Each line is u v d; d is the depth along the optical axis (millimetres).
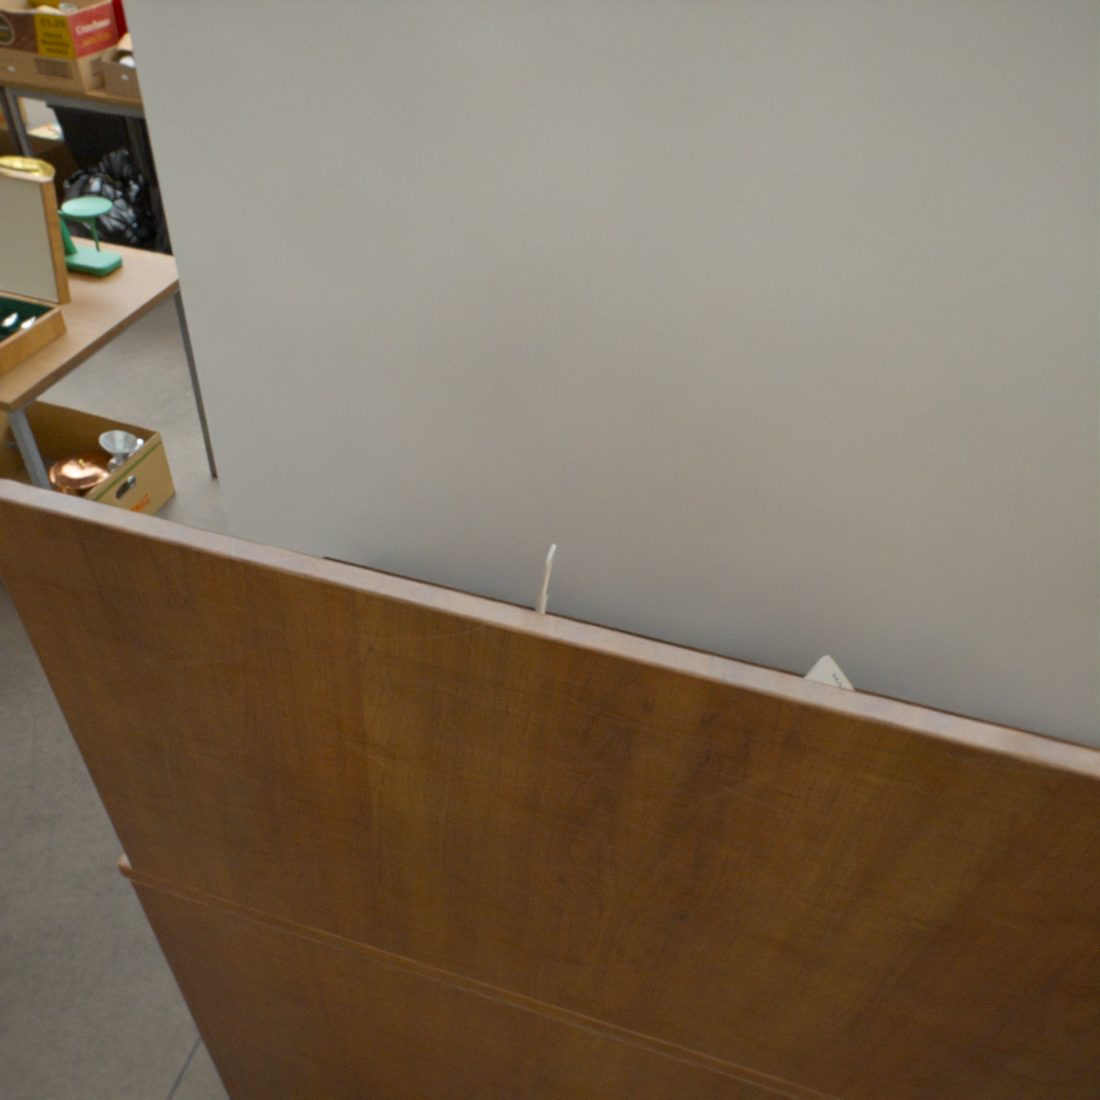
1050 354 896
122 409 3122
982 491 1012
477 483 1214
